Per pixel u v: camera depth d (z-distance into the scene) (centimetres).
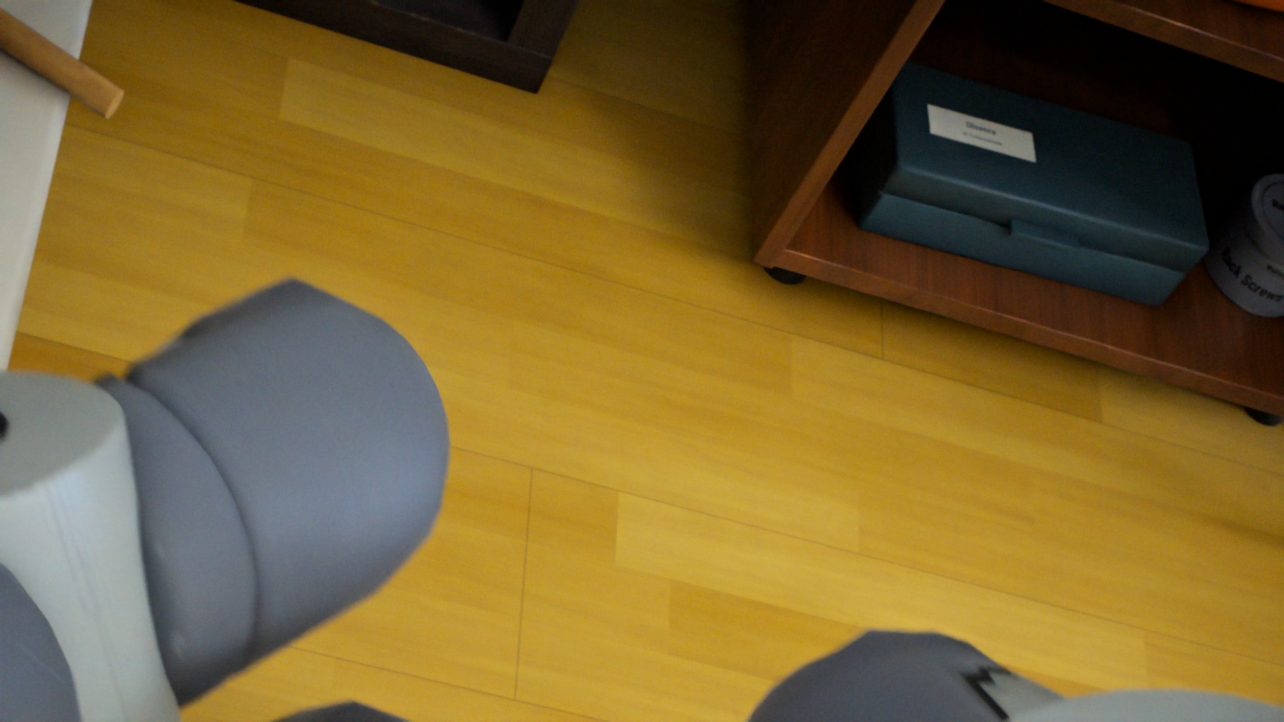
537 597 156.2
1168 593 177.0
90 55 166.0
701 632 159.5
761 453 169.6
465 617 153.3
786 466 169.8
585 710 153.0
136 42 168.1
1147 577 177.1
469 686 150.7
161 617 12.7
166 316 156.9
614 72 184.1
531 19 173.4
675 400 169.2
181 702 13.3
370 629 150.3
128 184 161.4
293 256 163.4
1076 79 192.6
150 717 12.7
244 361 13.3
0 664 11.2
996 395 181.1
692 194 180.3
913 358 179.9
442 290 166.6
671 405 168.8
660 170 180.4
